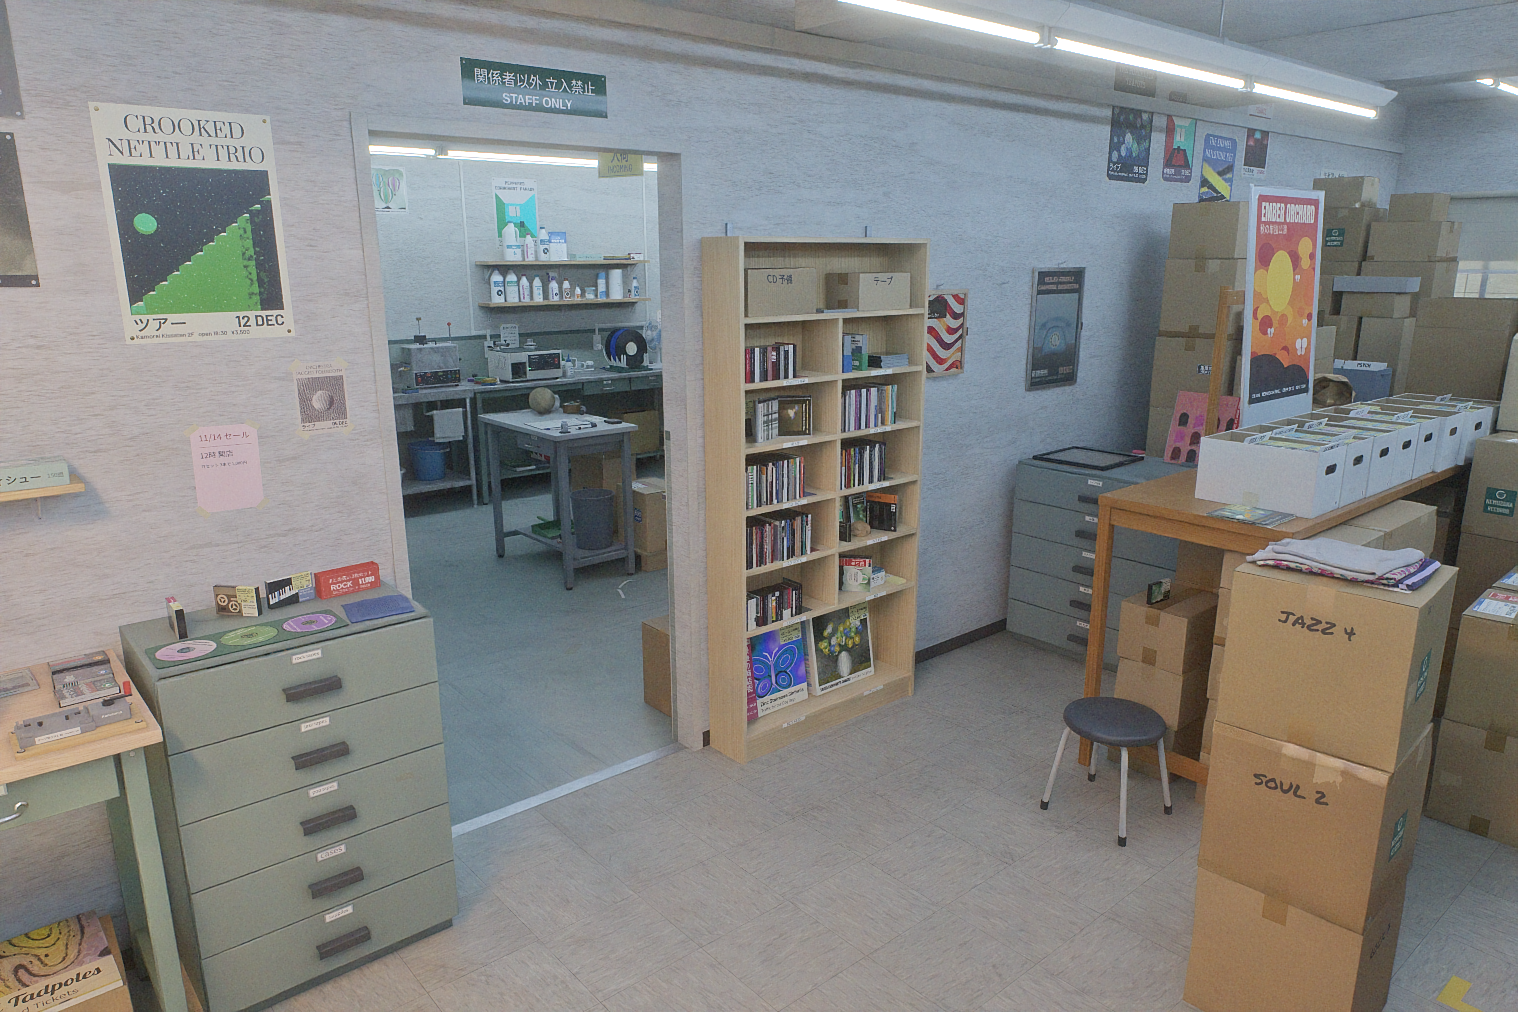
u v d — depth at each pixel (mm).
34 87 2101
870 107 3638
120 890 2499
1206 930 2358
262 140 2392
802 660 3827
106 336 2264
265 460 2531
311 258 2512
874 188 3726
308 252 2505
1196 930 2377
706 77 3163
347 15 2462
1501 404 3817
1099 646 3431
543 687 4201
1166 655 3347
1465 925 2702
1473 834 3124
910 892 2847
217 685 2168
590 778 3467
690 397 3346
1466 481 4102
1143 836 3118
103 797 1957
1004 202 4231
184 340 2364
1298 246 3738
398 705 2448
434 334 7357
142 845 2028
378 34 2516
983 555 4607
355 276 2589
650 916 2747
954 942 2640
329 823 2363
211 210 2350
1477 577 3727
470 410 7033
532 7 2745
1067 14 2833
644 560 5718
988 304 4289
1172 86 4897
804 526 3553
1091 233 4685
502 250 7575
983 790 3387
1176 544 3978
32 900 2378
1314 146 6019
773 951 2608
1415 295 5211
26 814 1878
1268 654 2133
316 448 2606
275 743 2272
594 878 2915
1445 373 4355
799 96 3417
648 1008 2412
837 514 3633
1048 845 3072
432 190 7153
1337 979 2156
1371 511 3283
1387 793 2021
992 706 4015
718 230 3303
